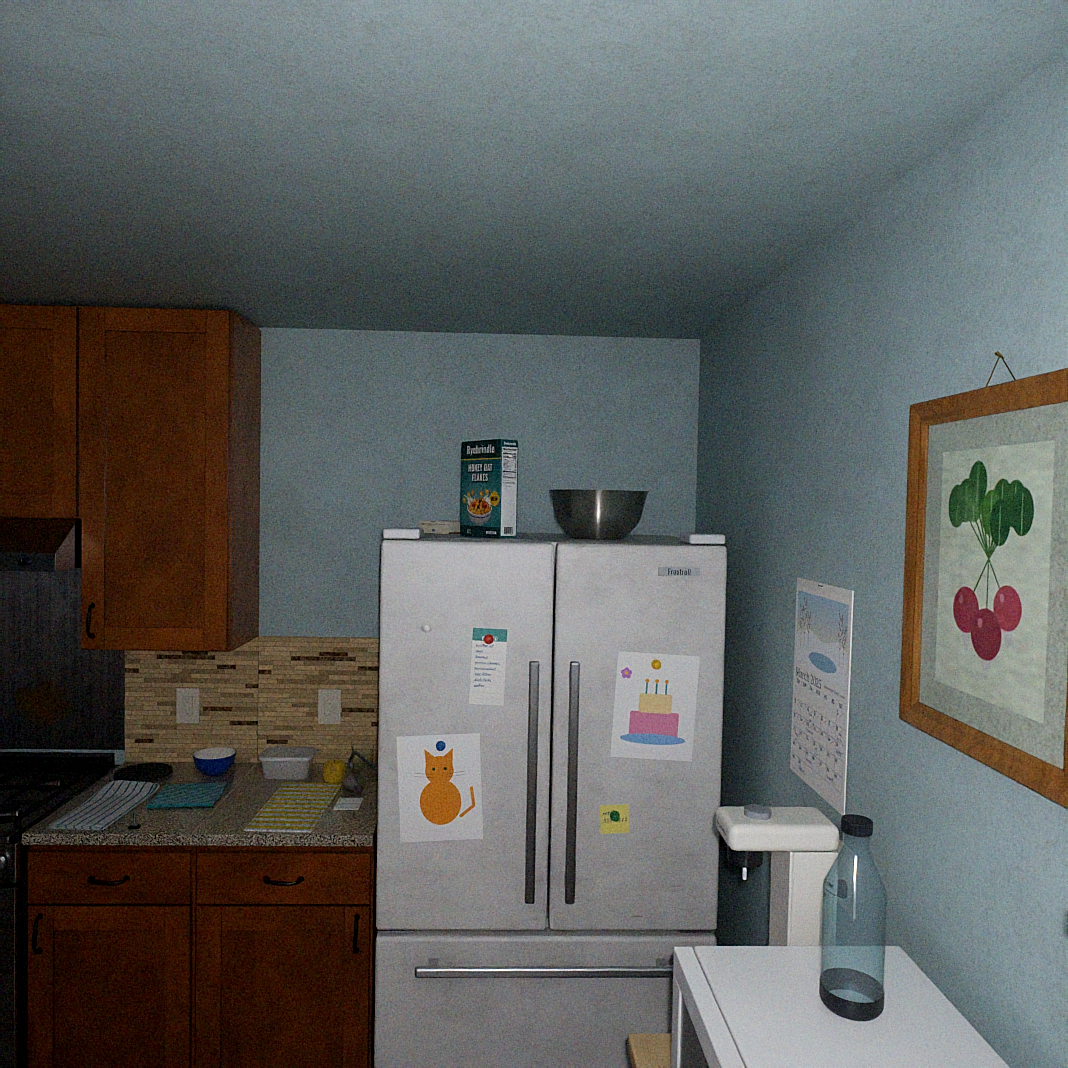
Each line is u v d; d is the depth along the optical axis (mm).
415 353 2898
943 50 1063
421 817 2161
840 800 1668
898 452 1468
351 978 2333
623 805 2179
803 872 1391
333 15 1013
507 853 2173
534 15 1004
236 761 2916
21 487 2551
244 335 2683
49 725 2892
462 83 1171
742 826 1385
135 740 2900
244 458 2707
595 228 1776
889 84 1151
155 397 2556
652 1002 2201
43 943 2299
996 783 1166
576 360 2919
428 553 2140
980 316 1225
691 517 2952
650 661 2169
